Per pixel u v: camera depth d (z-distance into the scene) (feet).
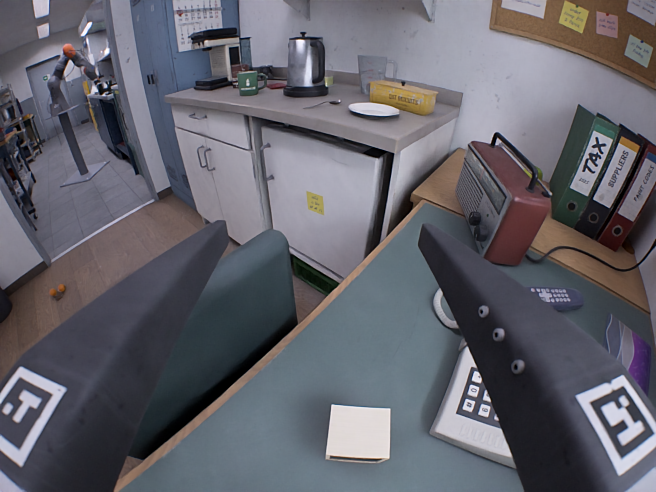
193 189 5.171
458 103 2.907
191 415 1.099
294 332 1.289
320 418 0.968
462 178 2.068
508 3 1.866
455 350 1.184
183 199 6.586
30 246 4.166
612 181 1.499
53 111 6.493
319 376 1.112
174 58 3.800
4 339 3.047
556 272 1.547
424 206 2.132
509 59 2.261
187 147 4.401
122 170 8.556
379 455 0.699
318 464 0.824
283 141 2.848
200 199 5.167
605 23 1.277
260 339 1.305
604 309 1.258
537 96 2.273
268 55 4.429
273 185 3.390
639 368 0.878
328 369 1.138
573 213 1.886
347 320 1.338
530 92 2.306
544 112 2.310
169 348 0.193
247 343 1.227
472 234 1.864
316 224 3.229
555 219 2.037
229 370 1.202
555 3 1.533
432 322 1.315
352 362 1.163
